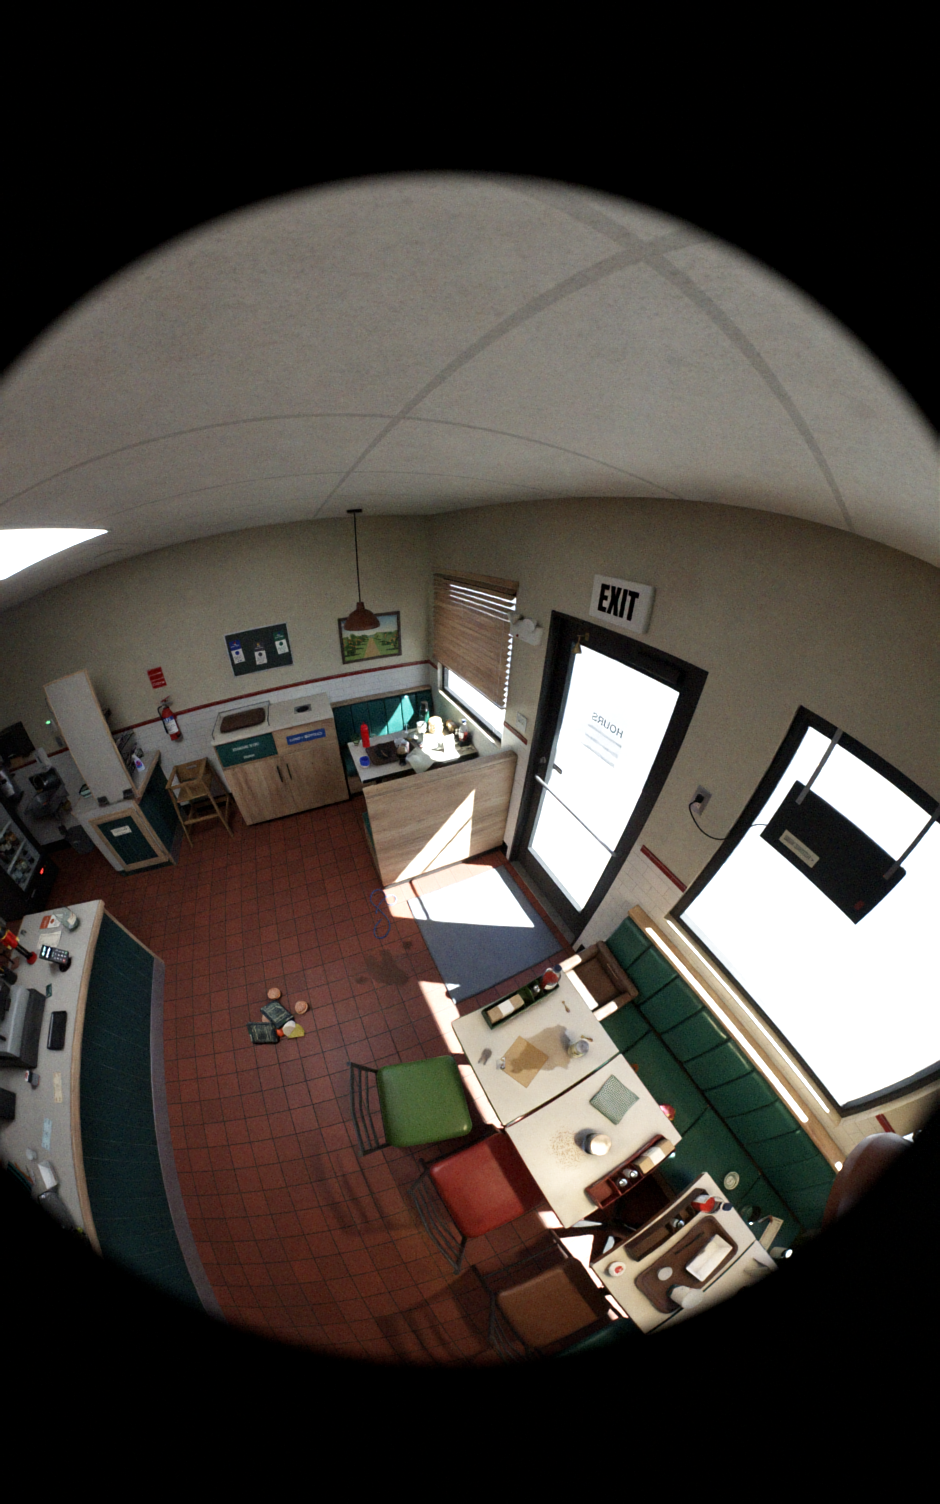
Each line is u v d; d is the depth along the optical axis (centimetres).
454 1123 107.8
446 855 272.6
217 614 243.4
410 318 18.7
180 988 181.3
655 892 147.7
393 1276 58.1
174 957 199.6
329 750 308.8
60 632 174.8
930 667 32.2
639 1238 42.7
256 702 303.0
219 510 118.4
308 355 23.6
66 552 80.6
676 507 89.6
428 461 86.2
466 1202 77.3
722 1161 70.0
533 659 199.0
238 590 241.1
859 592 46.1
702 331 11.8
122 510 65.2
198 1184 80.1
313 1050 165.4
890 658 43.0
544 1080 105.8
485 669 247.7
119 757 200.4
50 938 110.4
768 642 78.2
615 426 43.9
